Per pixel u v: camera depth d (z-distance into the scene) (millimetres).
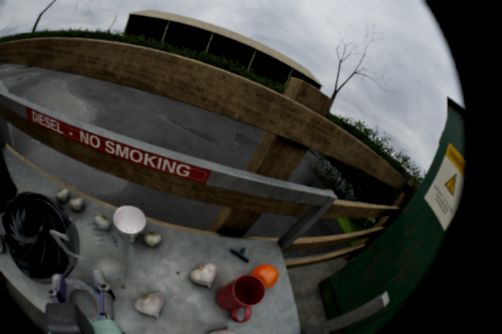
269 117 361
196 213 1429
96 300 156
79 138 273
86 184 1183
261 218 1618
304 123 368
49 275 144
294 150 448
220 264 384
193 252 396
